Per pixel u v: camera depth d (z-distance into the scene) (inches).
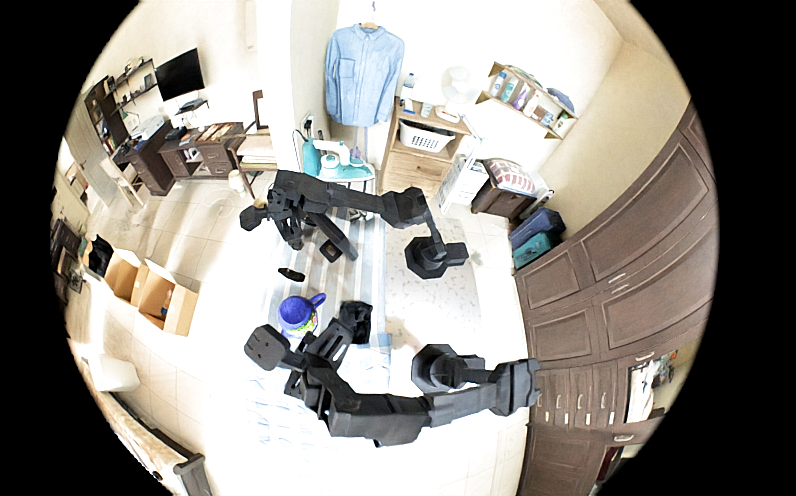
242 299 46.50
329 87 42.26
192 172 60.65
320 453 10.61
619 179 34.67
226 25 24.71
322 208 14.51
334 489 7.80
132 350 19.67
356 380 16.10
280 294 19.27
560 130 57.34
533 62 37.64
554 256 48.44
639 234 19.20
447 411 6.66
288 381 8.13
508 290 65.12
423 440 33.95
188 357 31.12
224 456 16.75
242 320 43.37
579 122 49.30
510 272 69.85
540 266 54.11
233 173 58.36
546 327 45.63
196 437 16.30
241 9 22.00
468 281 32.03
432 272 31.37
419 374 22.38
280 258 21.46
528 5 20.43
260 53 19.03
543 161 73.86
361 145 75.24
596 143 42.92
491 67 43.94
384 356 17.87
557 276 46.05
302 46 23.26
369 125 52.53
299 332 14.55
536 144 66.73
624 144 29.39
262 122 61.66
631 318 17.51
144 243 41.82
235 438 22.74
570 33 21.44
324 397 6.65
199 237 52.03
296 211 17.18
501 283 66.27
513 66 37.78
